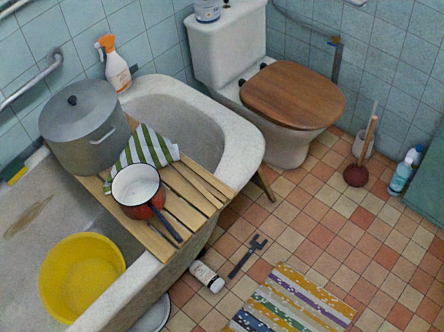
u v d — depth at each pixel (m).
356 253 1.608
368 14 1.383
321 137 1.983
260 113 1.514
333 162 1.888
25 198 1.217
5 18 0.855
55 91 1.171
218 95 1.636
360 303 1.479
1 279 1.256
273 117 1.472
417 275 1.529
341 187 1.803
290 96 1.528
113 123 1.055
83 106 1.029
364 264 1.576
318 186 1.811
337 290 1.518
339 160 1.894
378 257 1.590
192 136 1.430
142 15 1.286
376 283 1.524
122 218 1.036
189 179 1.088
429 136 1.596
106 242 1.366
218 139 1.295
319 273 1.565
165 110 1.410
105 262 1.433
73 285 1.376
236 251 1.638
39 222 1.324
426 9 1.178
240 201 1.780
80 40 1.135
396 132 1.734
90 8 1.087
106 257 1.421
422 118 1.559
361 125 1.877
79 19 1.079
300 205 1.756
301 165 1.884
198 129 1.369
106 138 1.053
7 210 1.168
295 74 1.609
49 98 1.166
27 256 1.335
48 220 1.358
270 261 1.606
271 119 1.494
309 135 1.517
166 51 1.504
